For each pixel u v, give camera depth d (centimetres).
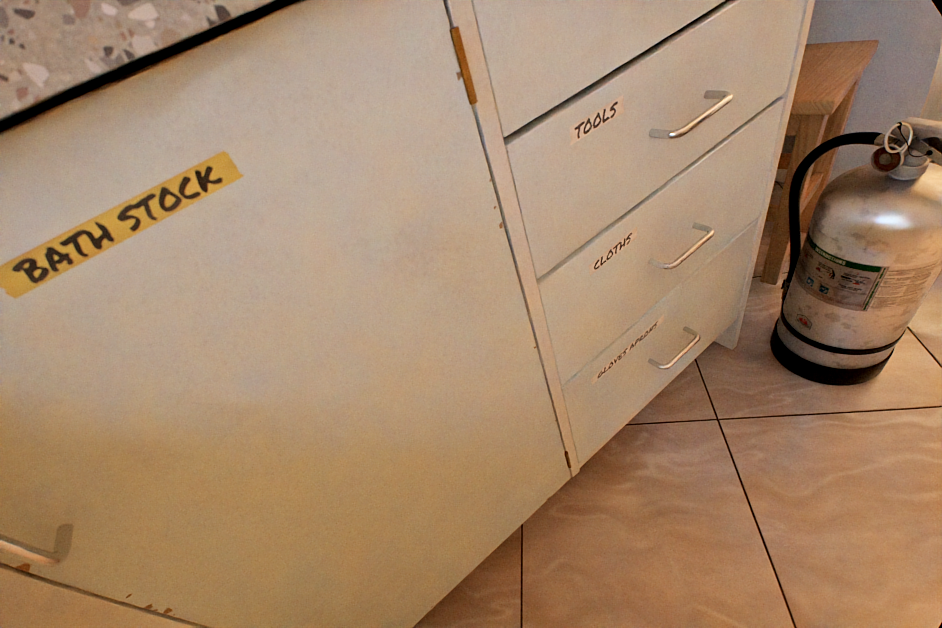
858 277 65.1
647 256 56.0
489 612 72.9
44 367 24.0
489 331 44.4
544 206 41.0
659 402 90.7
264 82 23.8
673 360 69.4
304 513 41.0
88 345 24.7
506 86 32.8
